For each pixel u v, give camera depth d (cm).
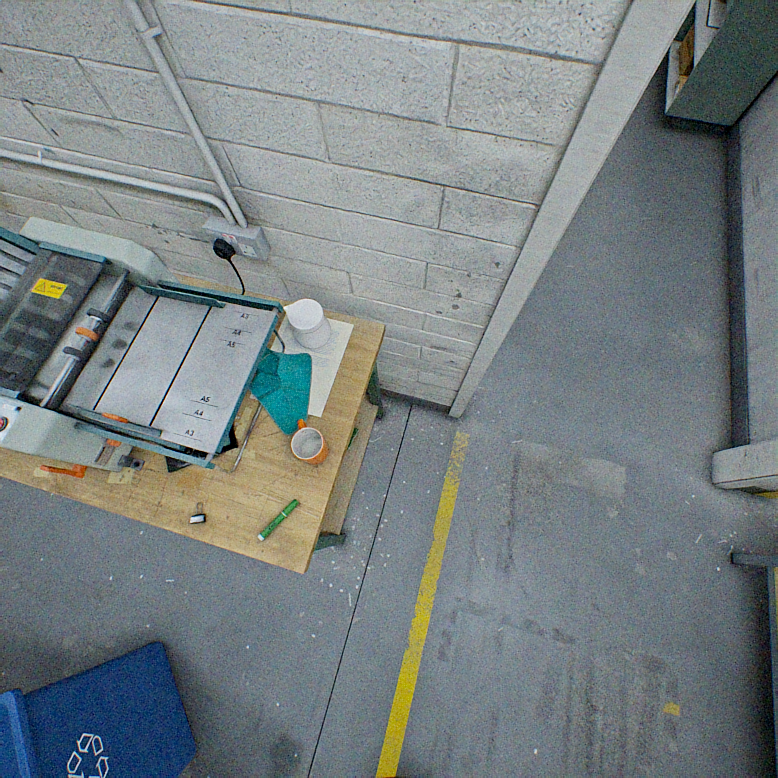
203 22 55.7
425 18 48.1
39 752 96.6
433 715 150.4
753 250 205.4
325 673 155.5
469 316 107.0
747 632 158.6
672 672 154.2
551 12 44.3
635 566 167.6
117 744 117.3
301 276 112.1
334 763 145.7
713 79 230.1
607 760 144.9
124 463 98.0
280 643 159.3
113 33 60.9
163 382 83.1
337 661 156.9
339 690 153.5
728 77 227.4
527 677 154.2
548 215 68.2
